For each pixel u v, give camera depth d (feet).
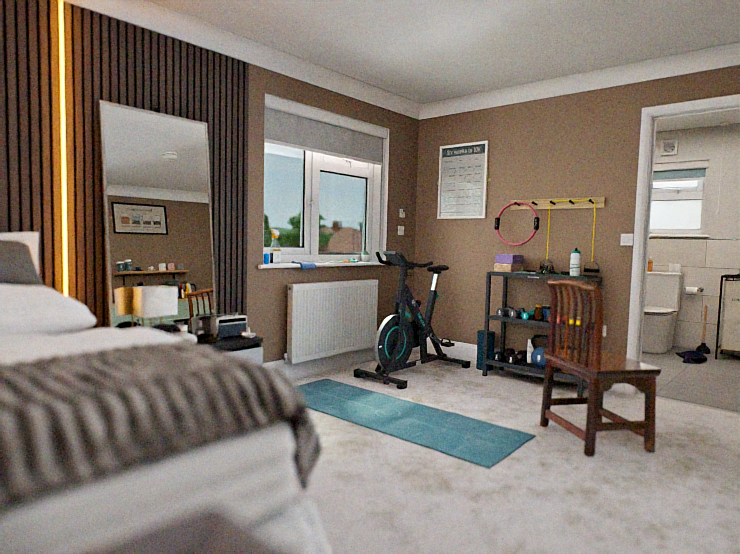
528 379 13.592
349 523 6.443
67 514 3.007
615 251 12.579
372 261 15.766
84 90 8.944
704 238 17.974
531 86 13.639
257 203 11.884
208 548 2.027
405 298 13.324
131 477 3.316
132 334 5.724
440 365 14.894
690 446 9.265
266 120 12.129
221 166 11.042
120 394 3.604
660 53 11.276
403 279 13.294
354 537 6.142
